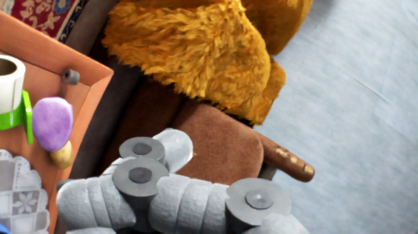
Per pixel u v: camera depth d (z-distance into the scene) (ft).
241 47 2.689
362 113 4.235
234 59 2.744
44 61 1.139
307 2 3.279
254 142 2.682
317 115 4.491
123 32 2.221
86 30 2.577
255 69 2.910
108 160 2.833
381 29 4.183
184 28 2.060
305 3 3.240
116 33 2.183
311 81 4.572
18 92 0.772
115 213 0.226
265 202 0.237
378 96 4.151
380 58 4.176
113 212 0.225
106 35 2.288
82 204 0.210
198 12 2.056
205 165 2.629
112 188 0.236
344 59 4.414
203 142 2.658
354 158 4.204
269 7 2.854
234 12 2.126
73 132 1.701
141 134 2.740
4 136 0.995
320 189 4.335
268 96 4.116
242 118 4.196
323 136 4.425
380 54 4.179
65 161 1.494
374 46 4.228
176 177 0.269
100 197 0.224
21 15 1.829
